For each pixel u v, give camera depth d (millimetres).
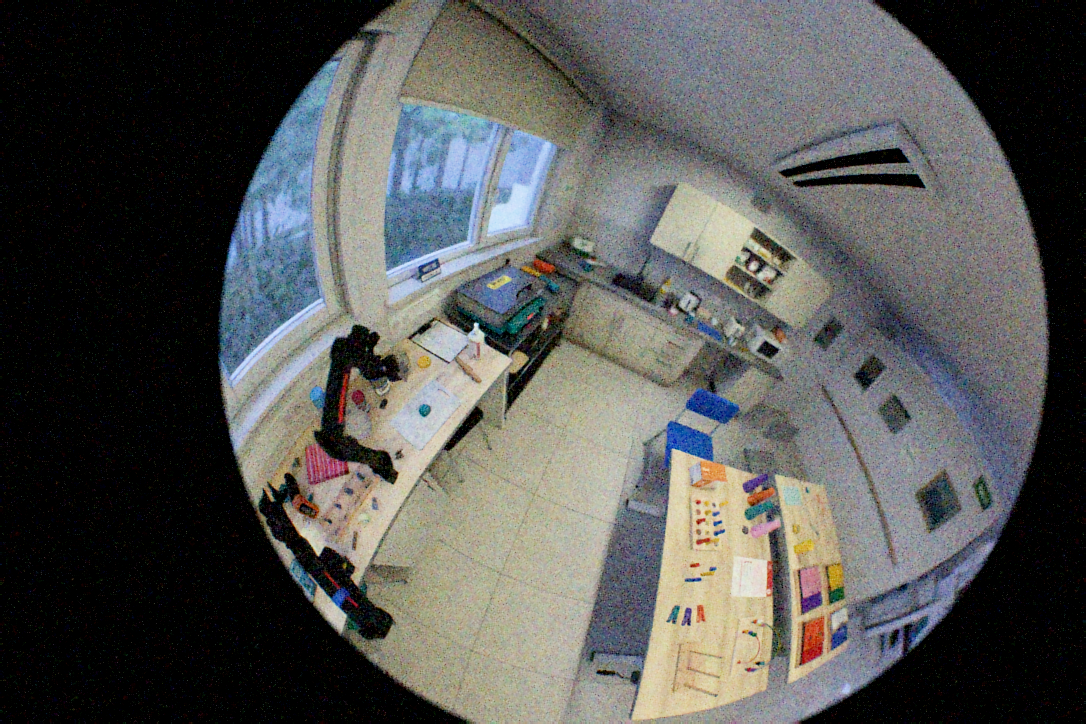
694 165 1961
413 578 489
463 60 316
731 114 932
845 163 612
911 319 1614
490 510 1093
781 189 1710
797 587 614
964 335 607
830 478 2055
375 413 578
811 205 1554
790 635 380
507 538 1008
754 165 1561
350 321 521
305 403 288
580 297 2311
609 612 843
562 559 1047
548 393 2030
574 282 2111
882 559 786
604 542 1241
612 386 2452
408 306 837
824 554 814
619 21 378
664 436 2214
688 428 1792
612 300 2274
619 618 821
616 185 2193
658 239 2143
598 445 1849
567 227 2502
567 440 1762
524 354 1701
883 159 384
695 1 194
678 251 2172
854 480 1715
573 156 1670
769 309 2294
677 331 2333
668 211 1988
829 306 2409
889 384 1797
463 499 1052
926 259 652
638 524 1432
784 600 1036
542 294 1602
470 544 863
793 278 2070
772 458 1886
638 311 2291
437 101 385
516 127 871
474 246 1299
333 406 234
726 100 802
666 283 2587
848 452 2000
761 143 1095
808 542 810
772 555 1096
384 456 433
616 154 2011
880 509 1159
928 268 688
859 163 530
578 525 1275
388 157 377
